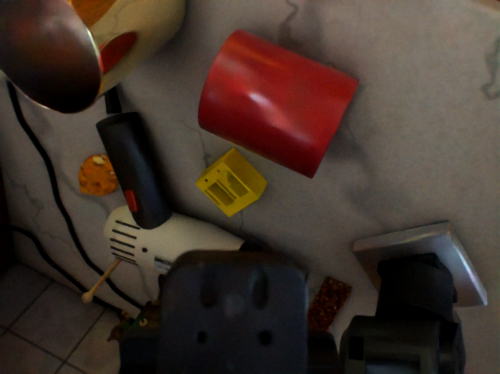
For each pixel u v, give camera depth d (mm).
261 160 424
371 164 381
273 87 294
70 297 733
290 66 300
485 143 333
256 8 338
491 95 312
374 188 394
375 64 329
